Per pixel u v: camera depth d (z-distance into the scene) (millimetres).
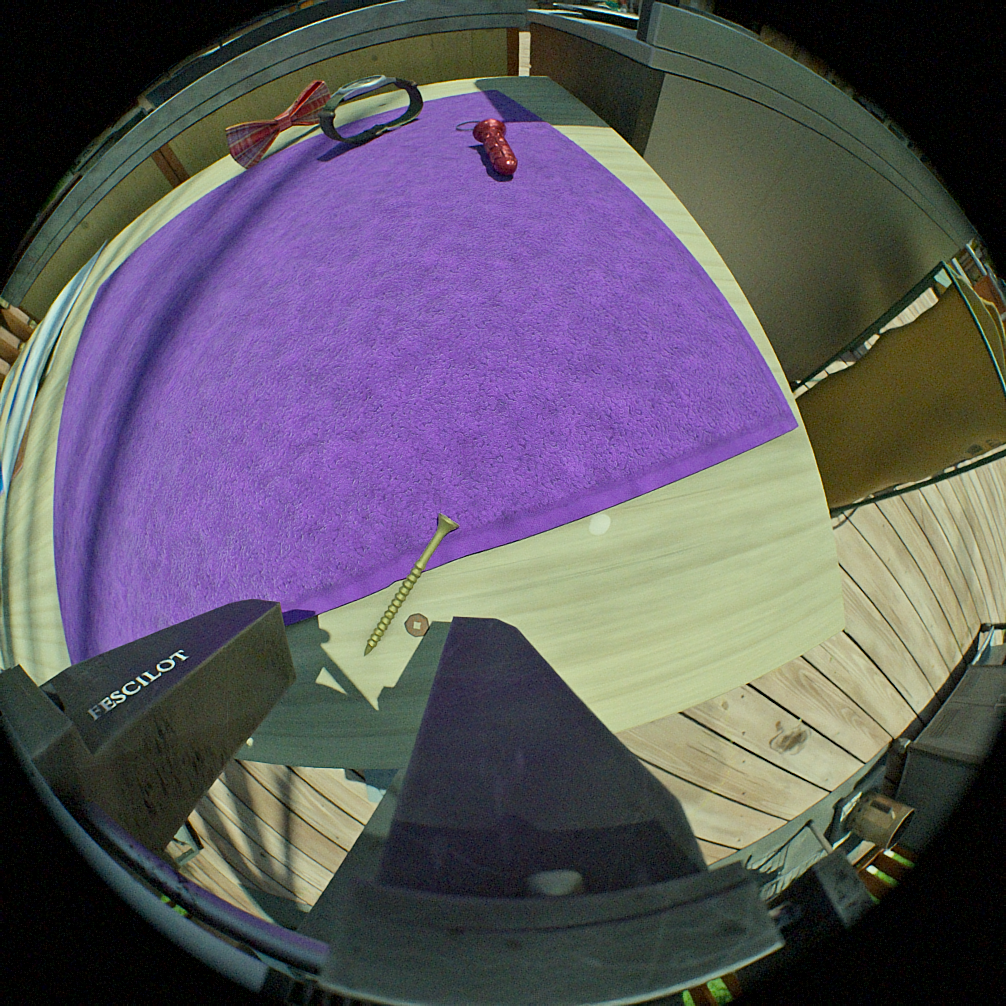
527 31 2281
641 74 161
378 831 352
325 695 135
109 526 144
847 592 875
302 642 139
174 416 155
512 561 145
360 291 164
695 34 88
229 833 733
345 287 165
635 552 145
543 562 144
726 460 151
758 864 682
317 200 184
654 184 189
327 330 160
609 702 134
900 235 254
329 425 151
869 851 570
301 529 143
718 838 737
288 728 132
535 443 148
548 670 68
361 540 142
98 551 142
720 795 791
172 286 179
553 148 192
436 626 141
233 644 68
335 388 154
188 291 175
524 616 141
